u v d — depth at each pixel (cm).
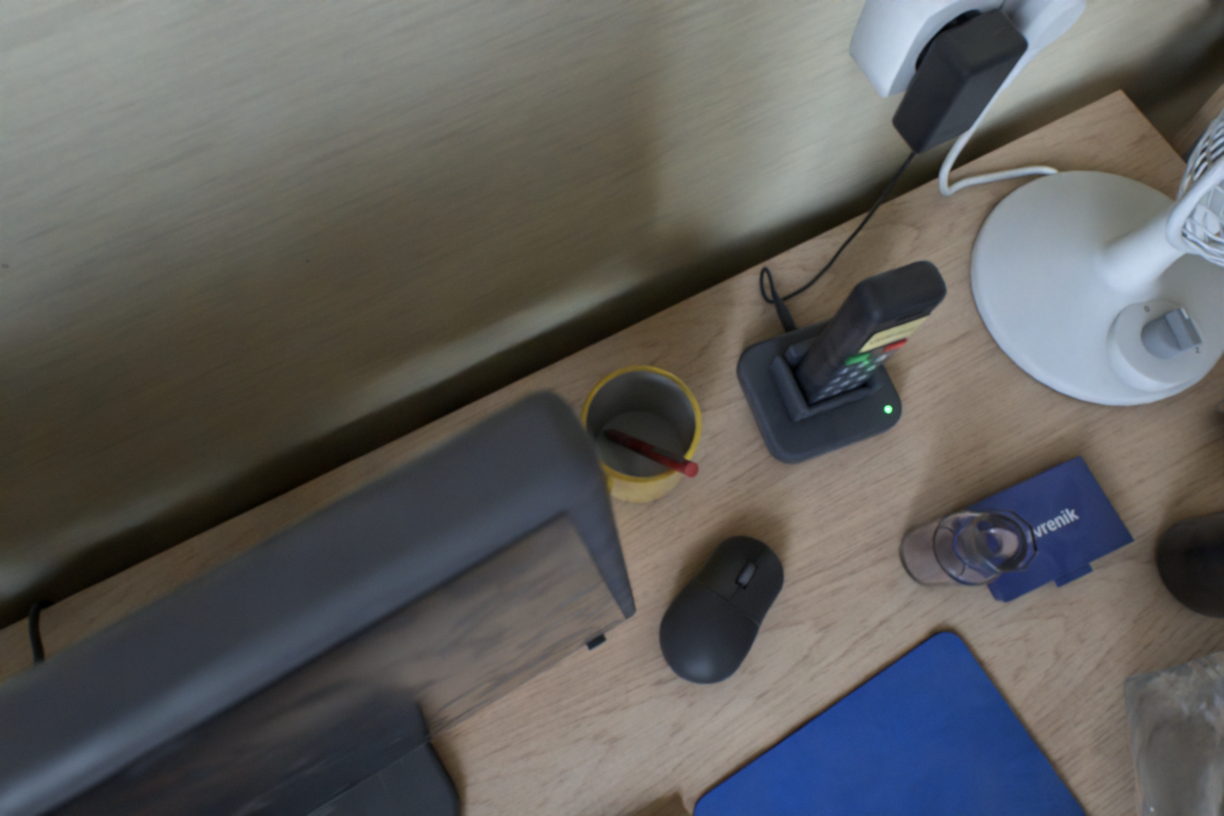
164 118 25.0
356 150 30.6
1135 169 59.4
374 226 35.6
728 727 47.1
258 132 27.4
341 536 9.5
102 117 23.9
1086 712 47.3
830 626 49.0
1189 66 77.2
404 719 21.9
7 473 39.3
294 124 27.9
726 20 34.6
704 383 54.2
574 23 30.2
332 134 29.2
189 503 53.8
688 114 40.0
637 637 48.8
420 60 28.1
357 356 46.3
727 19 34.6
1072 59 59.7
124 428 40.9
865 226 58.0
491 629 15.8
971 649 48.5
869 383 49.9
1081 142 60.3
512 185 38.1
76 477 43.0
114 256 29.4
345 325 42.4
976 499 51.5
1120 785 46.0
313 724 14.0
